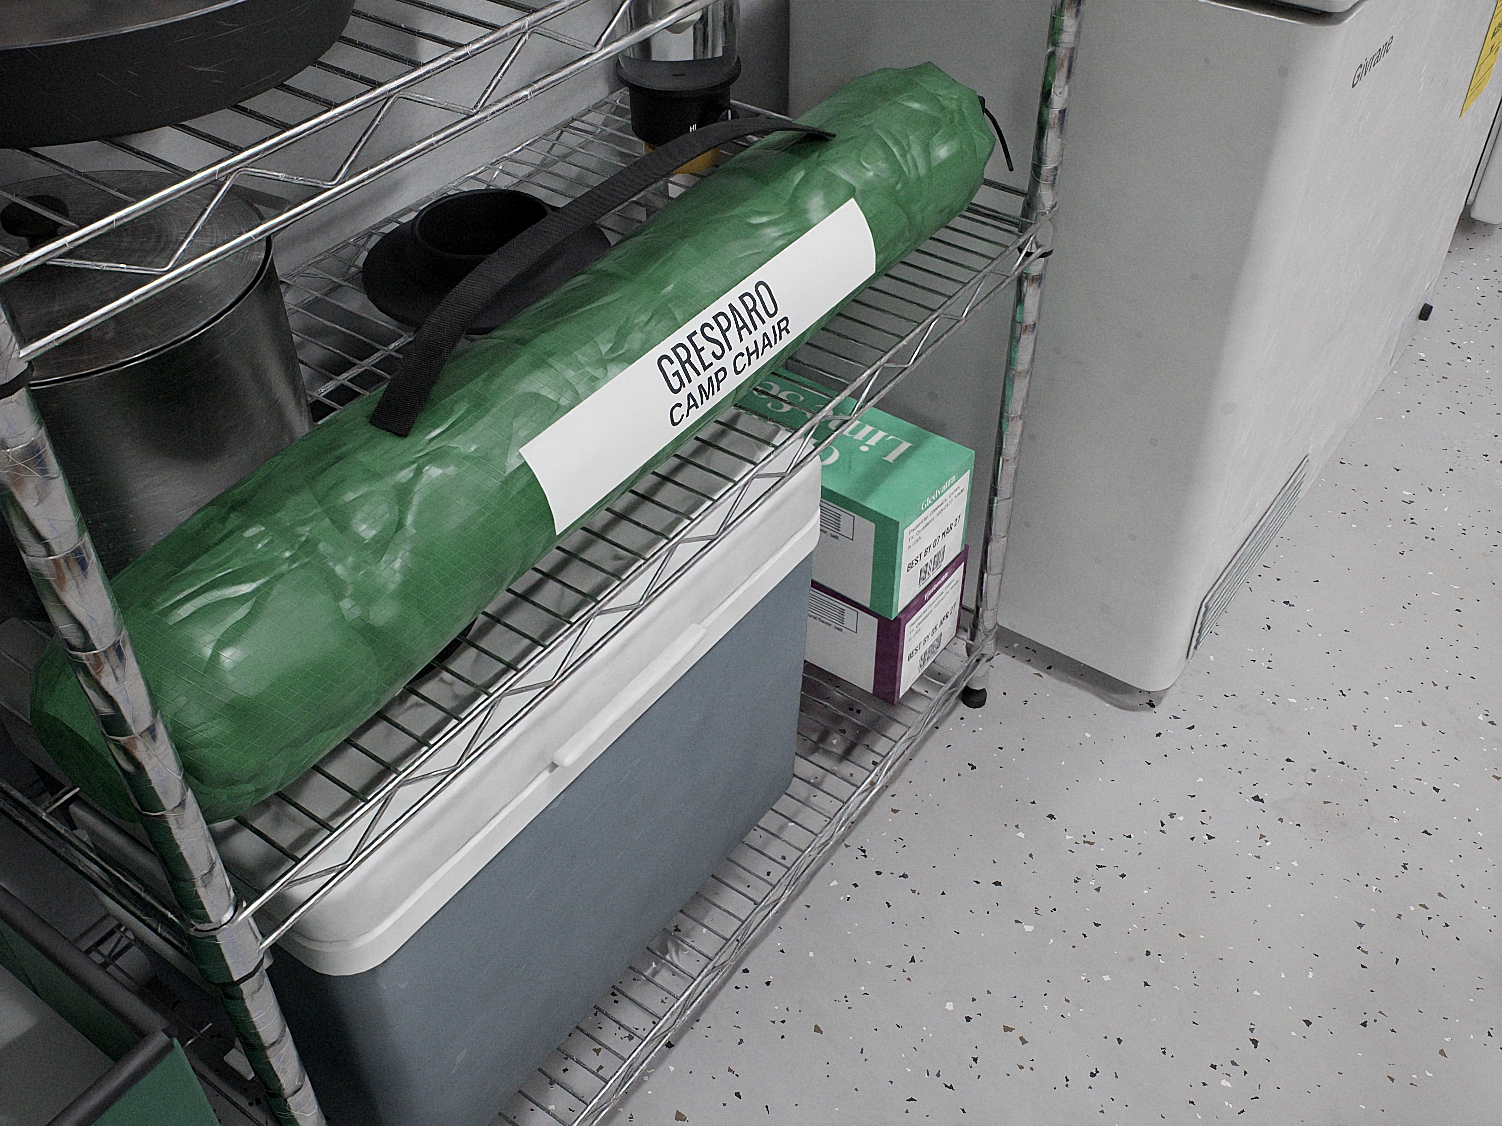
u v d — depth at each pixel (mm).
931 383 1556
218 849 897
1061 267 1380
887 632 1442
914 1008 1378
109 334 786
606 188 929
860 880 1486
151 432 808
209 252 557
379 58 1216
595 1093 1315
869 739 1626
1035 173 1231
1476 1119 1294
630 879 1194
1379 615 1769
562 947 1140
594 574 1057
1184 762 1599
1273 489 1667
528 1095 1187
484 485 812
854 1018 1370
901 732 1633
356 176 602
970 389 1528
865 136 1080
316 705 733
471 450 814
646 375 890
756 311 959
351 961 908
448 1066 1064
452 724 952
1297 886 1478
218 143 558
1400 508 1918
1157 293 1334
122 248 838
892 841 1522
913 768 1594
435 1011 1012
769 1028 1363
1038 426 1502
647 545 1081
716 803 1279
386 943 917
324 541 753
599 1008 1245
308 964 918
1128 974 1404
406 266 1157
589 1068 1204
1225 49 1175
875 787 1457
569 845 1076
